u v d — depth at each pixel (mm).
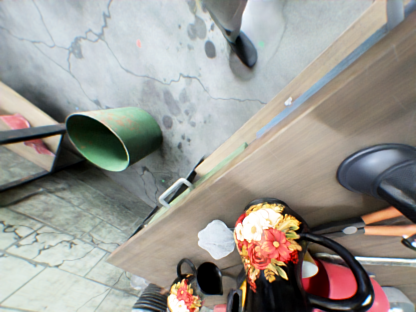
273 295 115
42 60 855
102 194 1216
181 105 886
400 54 112
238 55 709
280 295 114
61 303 835
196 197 223
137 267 424
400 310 350
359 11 618
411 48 110
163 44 737
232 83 790
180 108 896
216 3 252
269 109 661
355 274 117
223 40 701
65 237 953
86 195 1133
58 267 881
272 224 156
